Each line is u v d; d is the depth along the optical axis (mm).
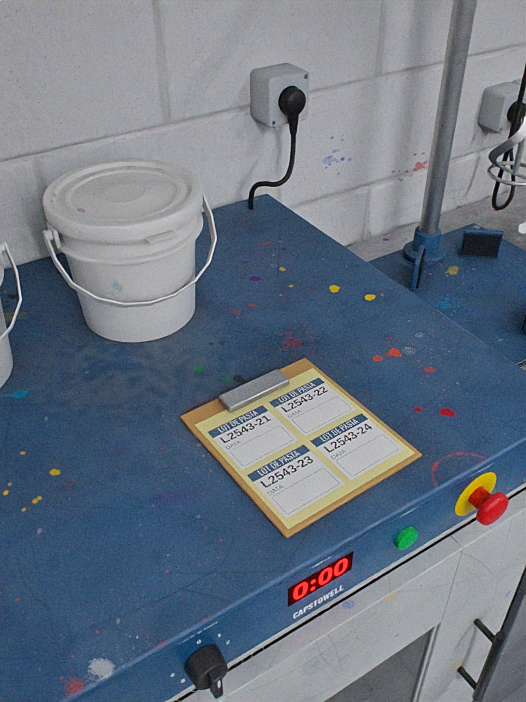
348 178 1273
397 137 1285
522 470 781
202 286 937
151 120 1002
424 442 706
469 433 716
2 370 771
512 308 1148
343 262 983
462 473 674
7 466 685
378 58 1168
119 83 947
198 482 667
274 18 1021
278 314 884
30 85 886
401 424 727
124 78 947
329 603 690
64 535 620
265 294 920
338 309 892
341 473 667
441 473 674
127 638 543
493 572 848
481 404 750
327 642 684
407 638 806
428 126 1313
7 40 844
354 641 722
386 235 1368
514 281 1212
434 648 882
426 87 1257
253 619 620
